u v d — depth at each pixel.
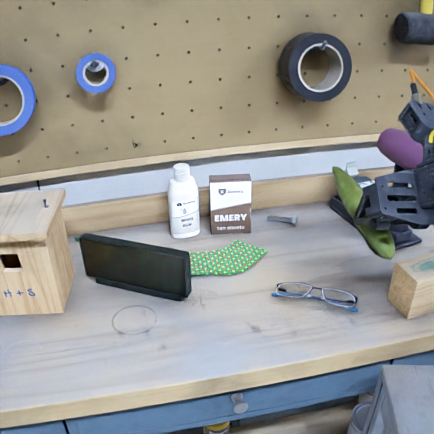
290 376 0.688
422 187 0.539
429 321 0.720
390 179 0.535
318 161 0.996
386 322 0.725
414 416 0.605
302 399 0.770
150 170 0.946
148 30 0.772
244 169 0.979
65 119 0.835
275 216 0.969
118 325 0.755
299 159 0.986
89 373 0.678
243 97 0.867
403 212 0.556
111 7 0.740
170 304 0.789
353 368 0.749
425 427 0.590
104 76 0.804
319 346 0.695
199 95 0.852
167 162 0.942
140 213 0.976
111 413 0.709
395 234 0.867
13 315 0.787
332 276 0.824
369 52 0.851
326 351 0.686
